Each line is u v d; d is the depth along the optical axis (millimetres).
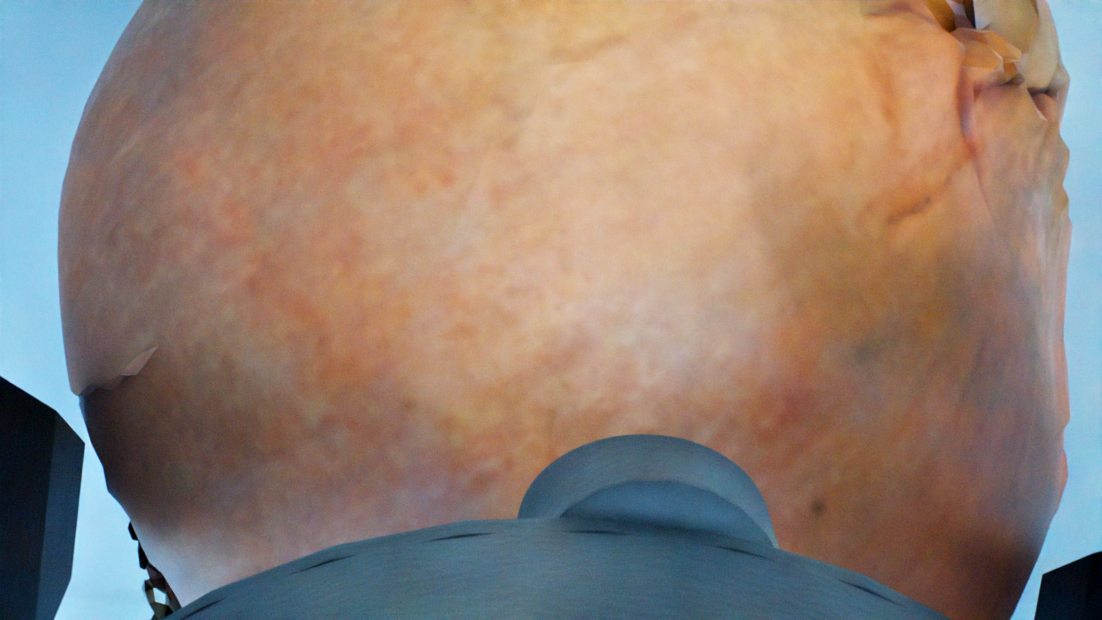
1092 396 227
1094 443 228
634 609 86
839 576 96
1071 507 229
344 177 166
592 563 91
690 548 94
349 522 168
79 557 259
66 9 252
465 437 164
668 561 92
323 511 169
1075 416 228
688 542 95
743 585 91
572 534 95
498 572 90
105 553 258
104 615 259
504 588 88
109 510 257
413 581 90
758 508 101
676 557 93
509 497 165
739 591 90
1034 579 231
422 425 165
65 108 254
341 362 166
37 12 253
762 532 97
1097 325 226
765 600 90
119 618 258
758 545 97
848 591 94
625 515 97
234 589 97
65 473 190
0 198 257
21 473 177
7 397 172
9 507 175
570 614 85
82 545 259
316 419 167
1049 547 230
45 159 255
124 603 258
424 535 96
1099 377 227
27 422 176
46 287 257
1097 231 225
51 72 254
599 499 97
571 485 100
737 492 100
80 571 259
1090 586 183
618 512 97
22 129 255
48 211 255
